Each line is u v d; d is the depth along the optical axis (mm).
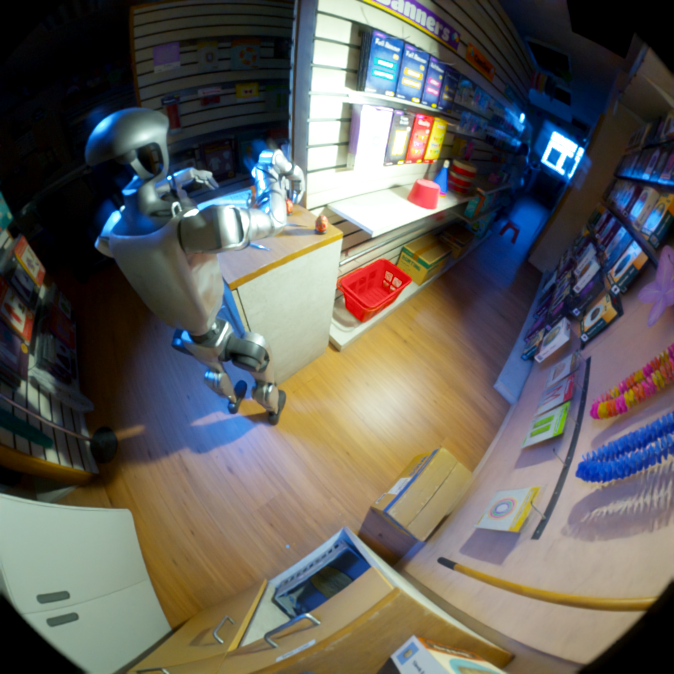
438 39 512
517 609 179
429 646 122
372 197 1054
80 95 1297
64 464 603
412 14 374
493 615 209
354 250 1366
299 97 595
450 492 779
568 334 904
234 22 690
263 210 478
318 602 592
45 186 871
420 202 1033
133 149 203
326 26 355
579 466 334
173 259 330
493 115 1216
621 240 599
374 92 595
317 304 1016
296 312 946
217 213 322
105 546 452
